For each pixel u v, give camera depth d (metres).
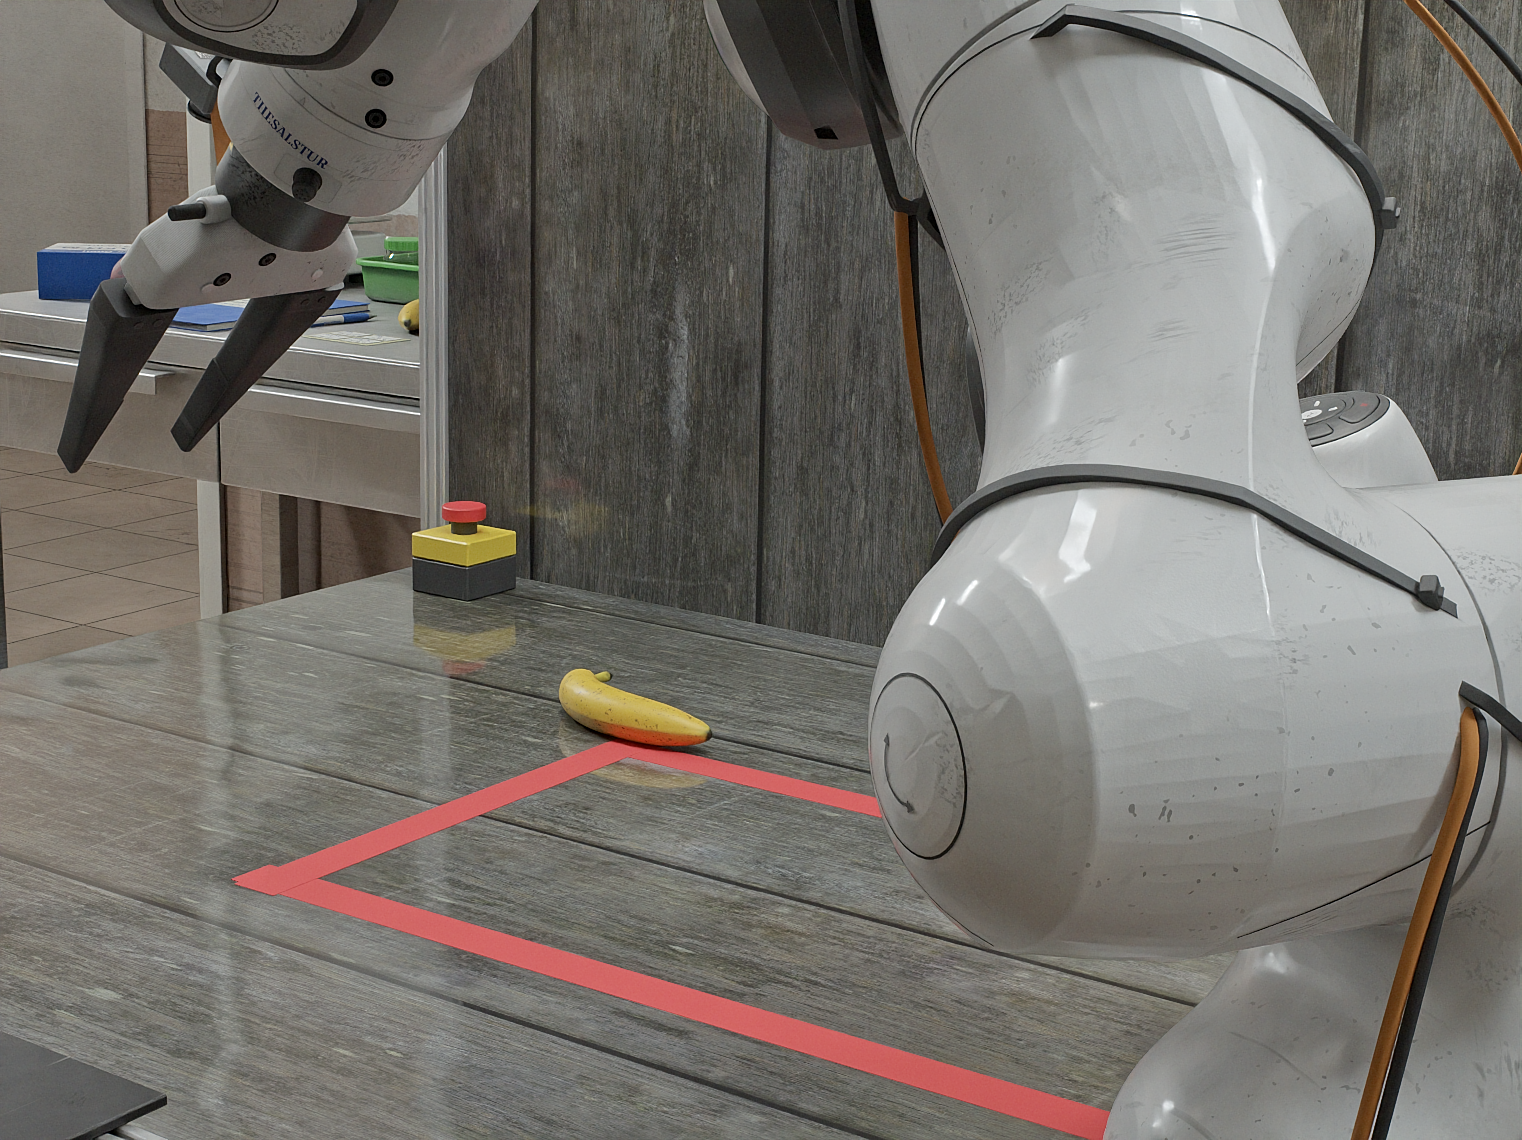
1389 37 1.735
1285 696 0.540
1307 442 0.590
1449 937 0.604
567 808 1.640
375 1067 1.236
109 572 5.368
